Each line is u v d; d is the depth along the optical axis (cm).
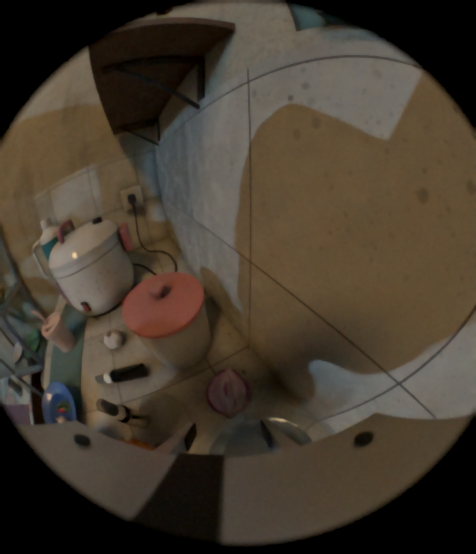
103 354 28.3
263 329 24.3
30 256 33.6
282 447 5.1
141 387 24.2
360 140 5.8
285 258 15.2
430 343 5.2
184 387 25.4
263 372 28.1
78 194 41.1
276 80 7.0
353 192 7.8
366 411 10.3
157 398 23.0
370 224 7.6
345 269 10.2
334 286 11.5
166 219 67.9
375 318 8.9
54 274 25.0
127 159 47.1
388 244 7.0
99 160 40.3
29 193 23.1
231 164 16.5
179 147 27.8
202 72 11.9
